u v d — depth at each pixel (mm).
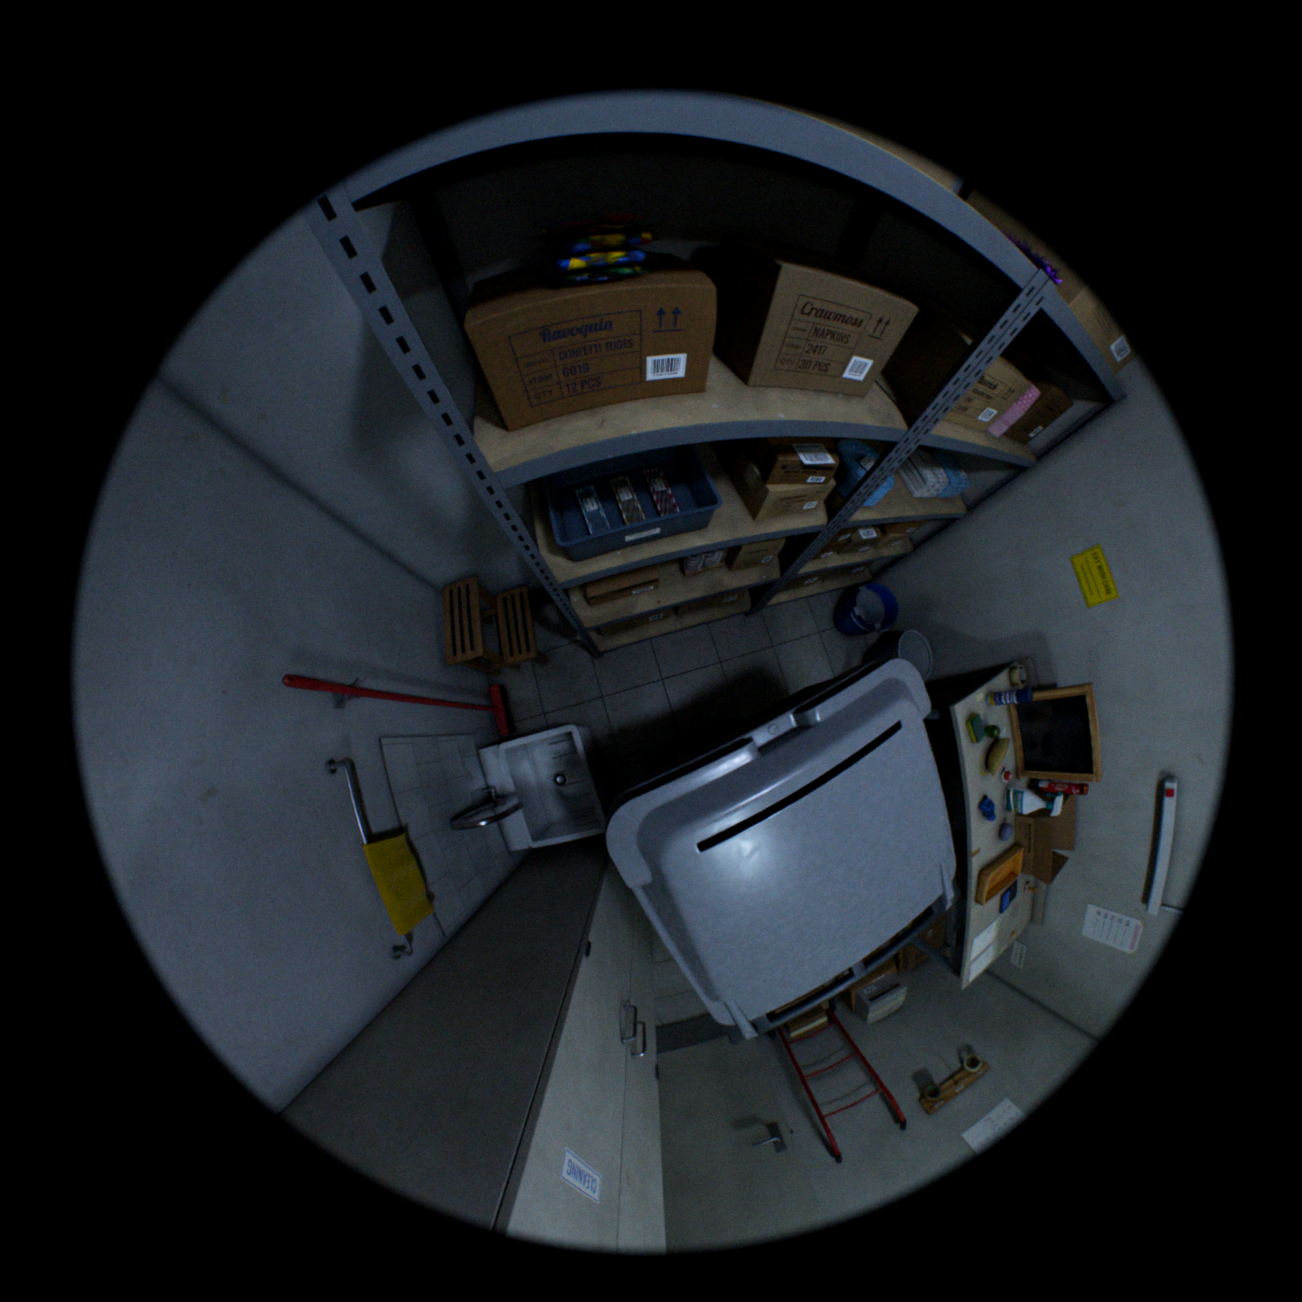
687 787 567
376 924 460
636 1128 270
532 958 579
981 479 796
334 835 469
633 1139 235
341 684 640
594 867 1141
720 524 847
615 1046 450
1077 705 524
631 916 1169
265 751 355
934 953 905
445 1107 141
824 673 1760
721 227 253
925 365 365
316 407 334
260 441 294
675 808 547
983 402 375
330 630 624
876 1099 501
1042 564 656
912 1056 642
